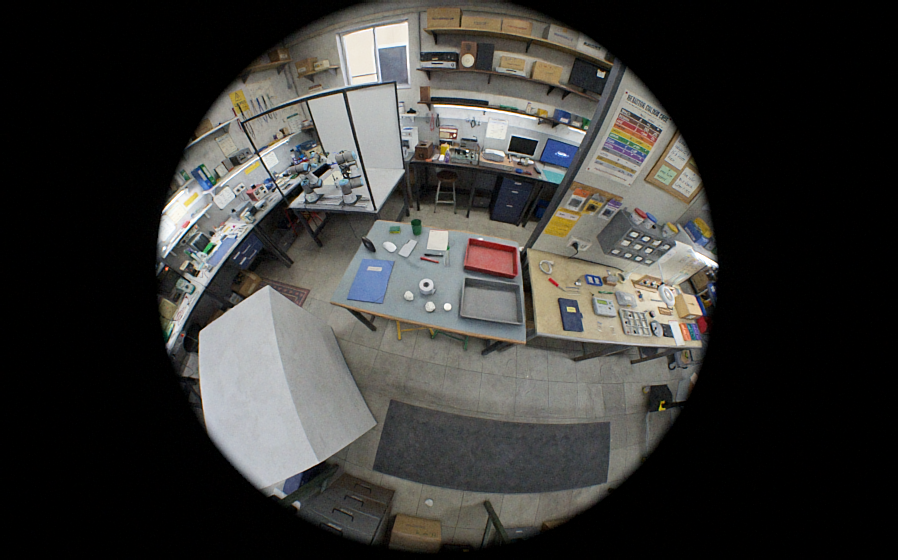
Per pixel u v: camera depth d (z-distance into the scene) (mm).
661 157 468
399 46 3041
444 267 1149
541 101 1591
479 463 1032
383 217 2603
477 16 980
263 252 2020
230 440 395
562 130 1786
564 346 1548
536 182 1918
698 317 837
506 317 955
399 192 3010
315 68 1440
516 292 1033
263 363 618
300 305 1756
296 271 2021
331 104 1439
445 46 1310
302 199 1702
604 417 1128
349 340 1578
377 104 1438
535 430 1148
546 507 759
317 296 1832
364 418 1001
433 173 2768
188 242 1081
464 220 2578
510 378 1407
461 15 941
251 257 1483
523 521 714
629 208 746
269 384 572
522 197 2147
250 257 1448
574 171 709
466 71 1447
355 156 1468
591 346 1529
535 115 1591
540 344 1571
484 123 1992
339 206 1573
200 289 969
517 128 1942
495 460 1039
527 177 1873
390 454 1065
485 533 619
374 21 1084
